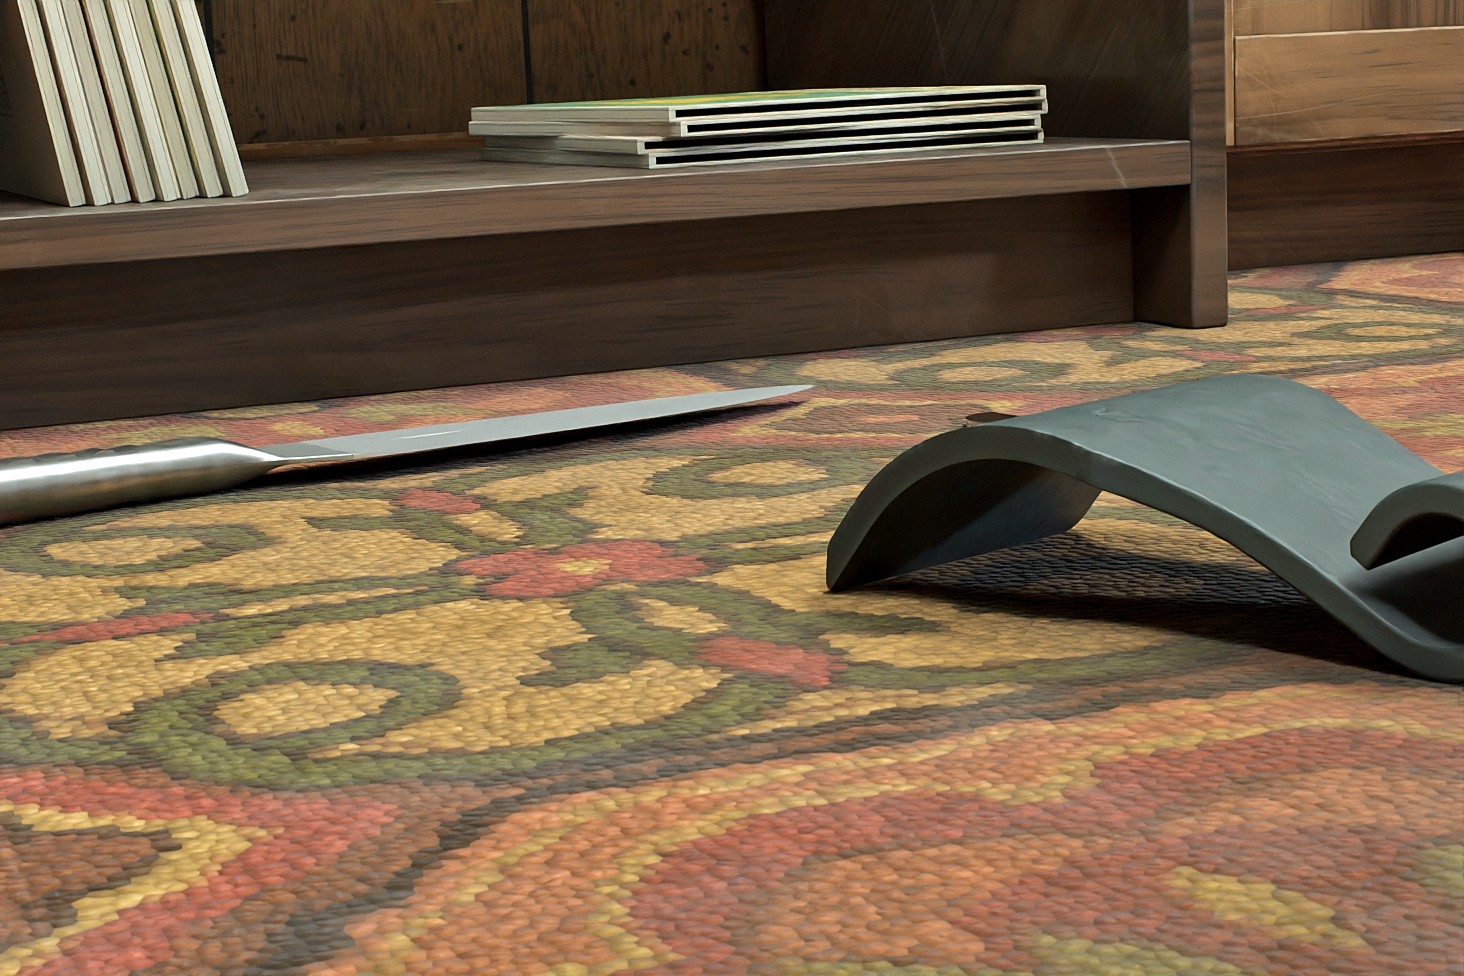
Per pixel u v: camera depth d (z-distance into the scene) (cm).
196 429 88.0
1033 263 105.6
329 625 56.1
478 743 45.8
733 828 40.1
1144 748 43.6
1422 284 117.9
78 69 88.8
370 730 47.0
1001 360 97.0
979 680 48.7
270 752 45.8
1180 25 102.4
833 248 101.8
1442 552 50.8
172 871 39.2
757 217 100.3
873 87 128.2
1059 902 36.0
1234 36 119.1
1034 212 105.3
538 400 91.5
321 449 76.1
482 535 65.9
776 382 93.5
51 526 70.1
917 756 43.7
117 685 51.4
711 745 45.0
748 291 100.6
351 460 79.5
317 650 53.7
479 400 92.2
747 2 142.8
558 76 139.0
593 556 62.5
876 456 75.7
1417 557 50.2
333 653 53.4
